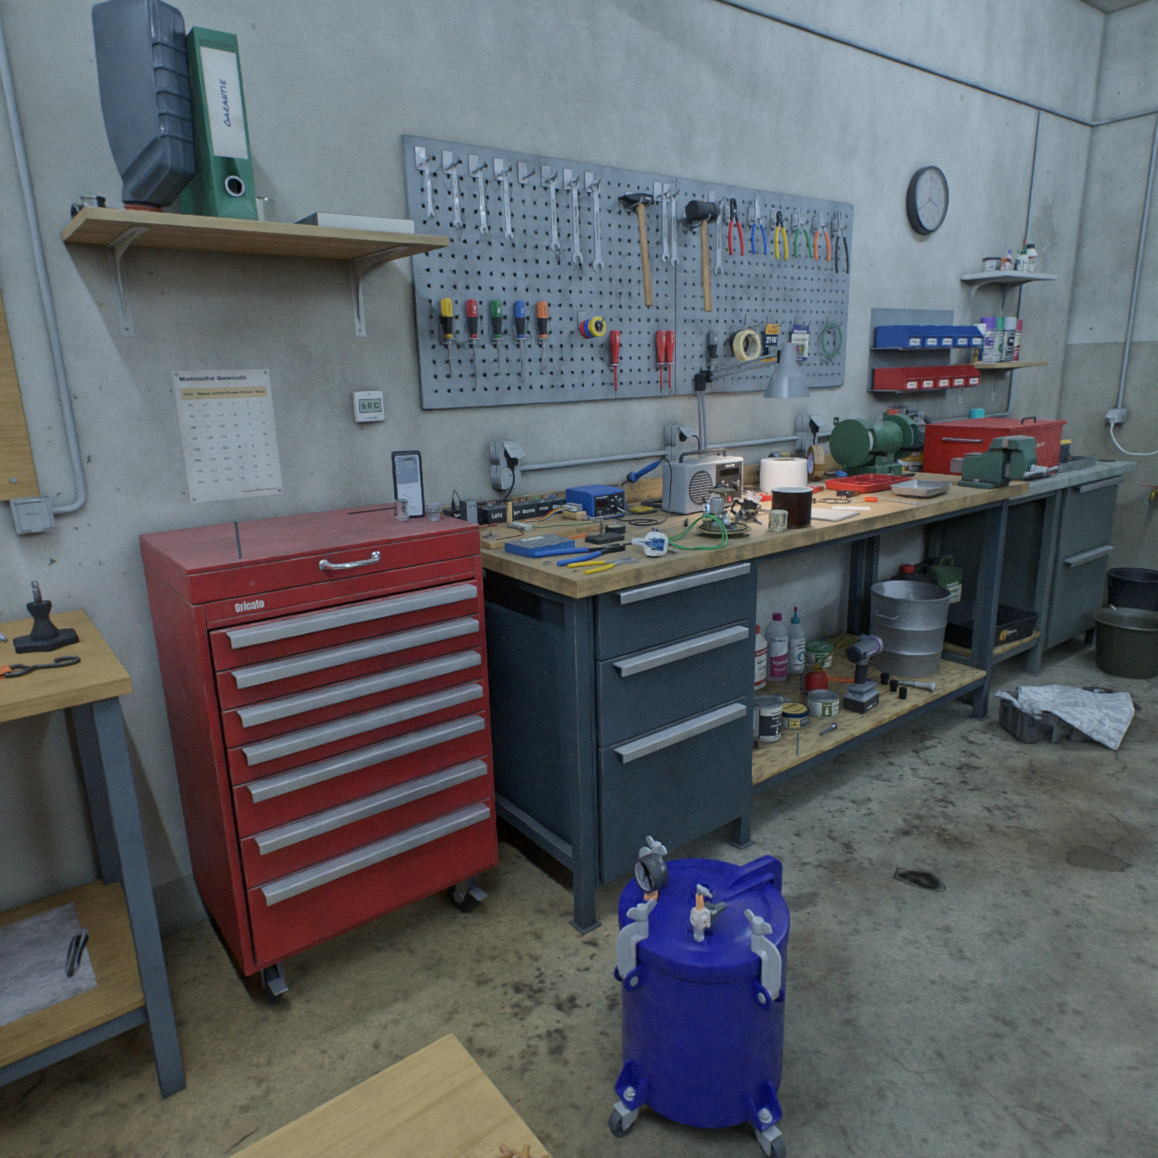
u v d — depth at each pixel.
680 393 2.748
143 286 1.766
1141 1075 1.589
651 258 2.570
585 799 1.942
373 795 1.792
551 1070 1.628
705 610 2.051
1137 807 2.515
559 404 2.476
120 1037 1.739
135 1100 1.588
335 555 1.659
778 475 2.790
